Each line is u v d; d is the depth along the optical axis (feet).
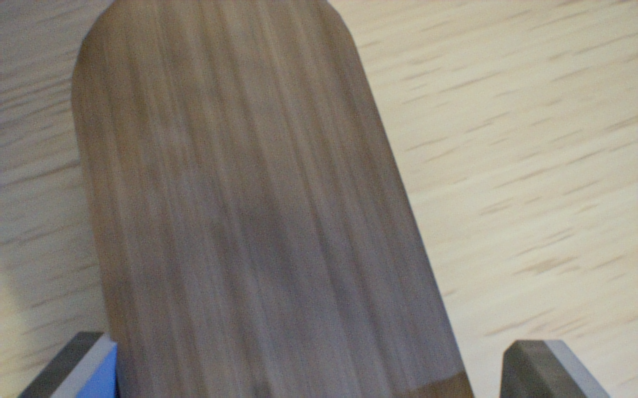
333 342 0.438
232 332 0.442
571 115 0.615
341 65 0.508
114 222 0.473
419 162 0.604
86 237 0.590
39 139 0.622
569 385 0.399
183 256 0.460
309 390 0.429
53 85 0.640
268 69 0.503
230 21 0.518
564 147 0.605
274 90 0.497
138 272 0.460
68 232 0.592
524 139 0.609
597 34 0.642
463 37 0.644
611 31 0.643
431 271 0.463
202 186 0.475
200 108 0.494
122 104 0.499
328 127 0.488
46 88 0.639
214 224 0.466
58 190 0.605
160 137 0.488
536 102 0.620
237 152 0.482
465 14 0.652
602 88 0.623
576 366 0.425
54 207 0.600
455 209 0.589
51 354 0.559
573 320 0.556
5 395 0.549
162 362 0.440
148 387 0.436
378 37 0.646
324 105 0.494
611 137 0.607
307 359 0.435
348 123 0.491
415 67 0.635
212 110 0.493
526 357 0.441
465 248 0.578
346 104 0.496
